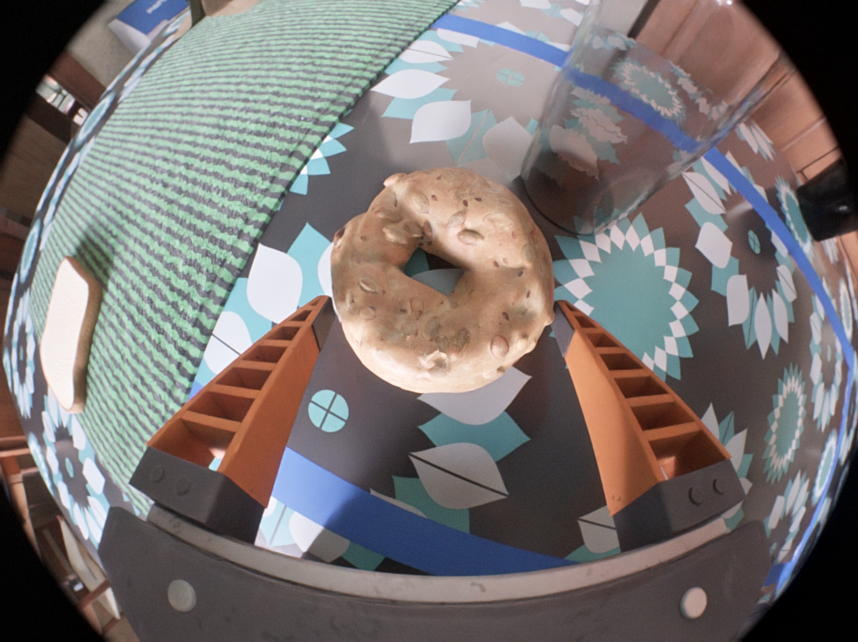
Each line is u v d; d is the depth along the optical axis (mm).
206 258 130
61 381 111
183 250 132
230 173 137
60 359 113
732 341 120
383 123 141
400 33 149
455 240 108
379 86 146
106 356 126
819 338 113
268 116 142
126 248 135
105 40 284
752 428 111
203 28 176
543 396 121
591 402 78
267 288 131
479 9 159
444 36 153
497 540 113
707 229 129
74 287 120
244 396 67
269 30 160
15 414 199
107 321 129
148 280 131
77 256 139
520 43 151
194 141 143
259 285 131
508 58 148
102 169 151
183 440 59
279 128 140
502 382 123
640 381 72
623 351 81
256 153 138
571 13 160
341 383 125
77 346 114
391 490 118
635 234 129
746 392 115
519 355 102
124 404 122
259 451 62
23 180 399
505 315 96
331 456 121
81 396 117
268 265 133
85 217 144
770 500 99
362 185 136
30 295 141
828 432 96
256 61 153
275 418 71
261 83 147
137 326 127
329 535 115
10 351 140
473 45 151
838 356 106
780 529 90
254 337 128
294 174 135
